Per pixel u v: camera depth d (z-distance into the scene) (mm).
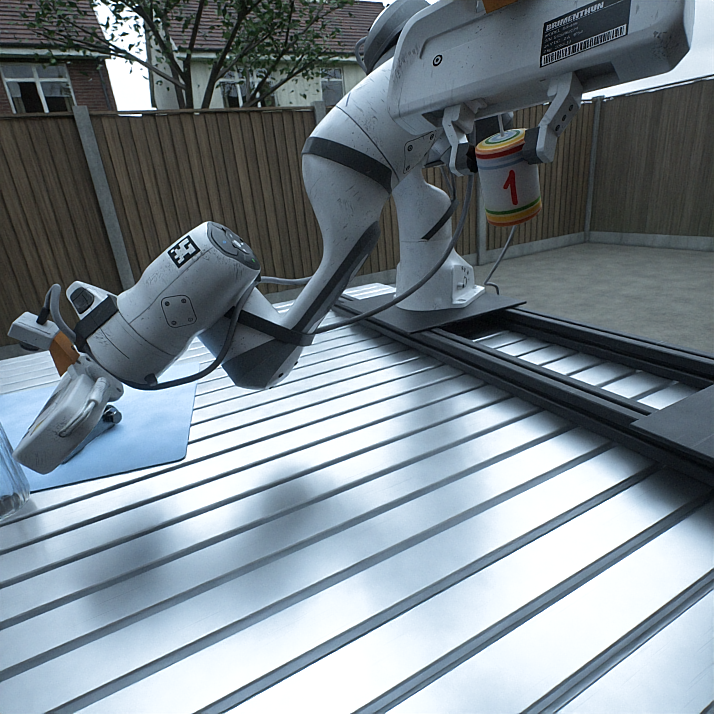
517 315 901
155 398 774
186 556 428
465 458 532
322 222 511
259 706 297
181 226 4043
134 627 362
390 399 692
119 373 457
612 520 420
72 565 432
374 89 472
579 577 373
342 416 656
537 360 776
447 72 331
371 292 1370
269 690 306
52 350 460
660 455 487
